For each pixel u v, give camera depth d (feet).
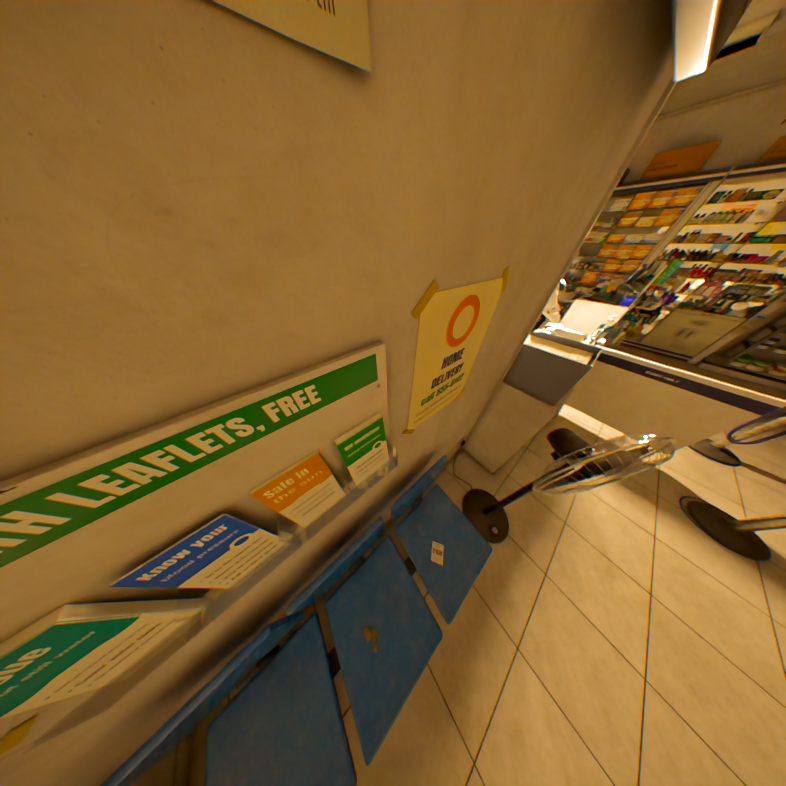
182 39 0.262
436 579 2.509
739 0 0.809
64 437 0.392
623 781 2.095
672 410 4.349
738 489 4.442
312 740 1.715
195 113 0.296
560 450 2.053
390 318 0.810
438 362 1.332
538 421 3.188
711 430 4.012
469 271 0.995
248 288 0.453
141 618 0.689
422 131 0.508
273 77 0.322
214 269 0.400
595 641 2.818
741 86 6.080
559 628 2.916
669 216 7.743
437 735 2.305
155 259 0.345
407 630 2.187
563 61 0.671
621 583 3.280
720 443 5.030
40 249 0.277
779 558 3.496
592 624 2.941
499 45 0.515
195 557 0.726
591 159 1.183
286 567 1.628
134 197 0.301
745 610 3.024
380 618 2.259
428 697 2.496
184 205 0.334
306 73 0.341
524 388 3.206
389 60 0.398
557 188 1.110
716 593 3.171
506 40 0.519
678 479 4.644
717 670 2.615
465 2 0.425
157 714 1.557
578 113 0.872
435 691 2.529
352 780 1.587
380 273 0.661
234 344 0.496
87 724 0.999
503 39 0.513
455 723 2.360
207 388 0.511
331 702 1.854
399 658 2.042
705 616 2.984
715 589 3.207
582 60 0.722
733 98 6.432
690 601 3.107
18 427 0.349
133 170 0.289
